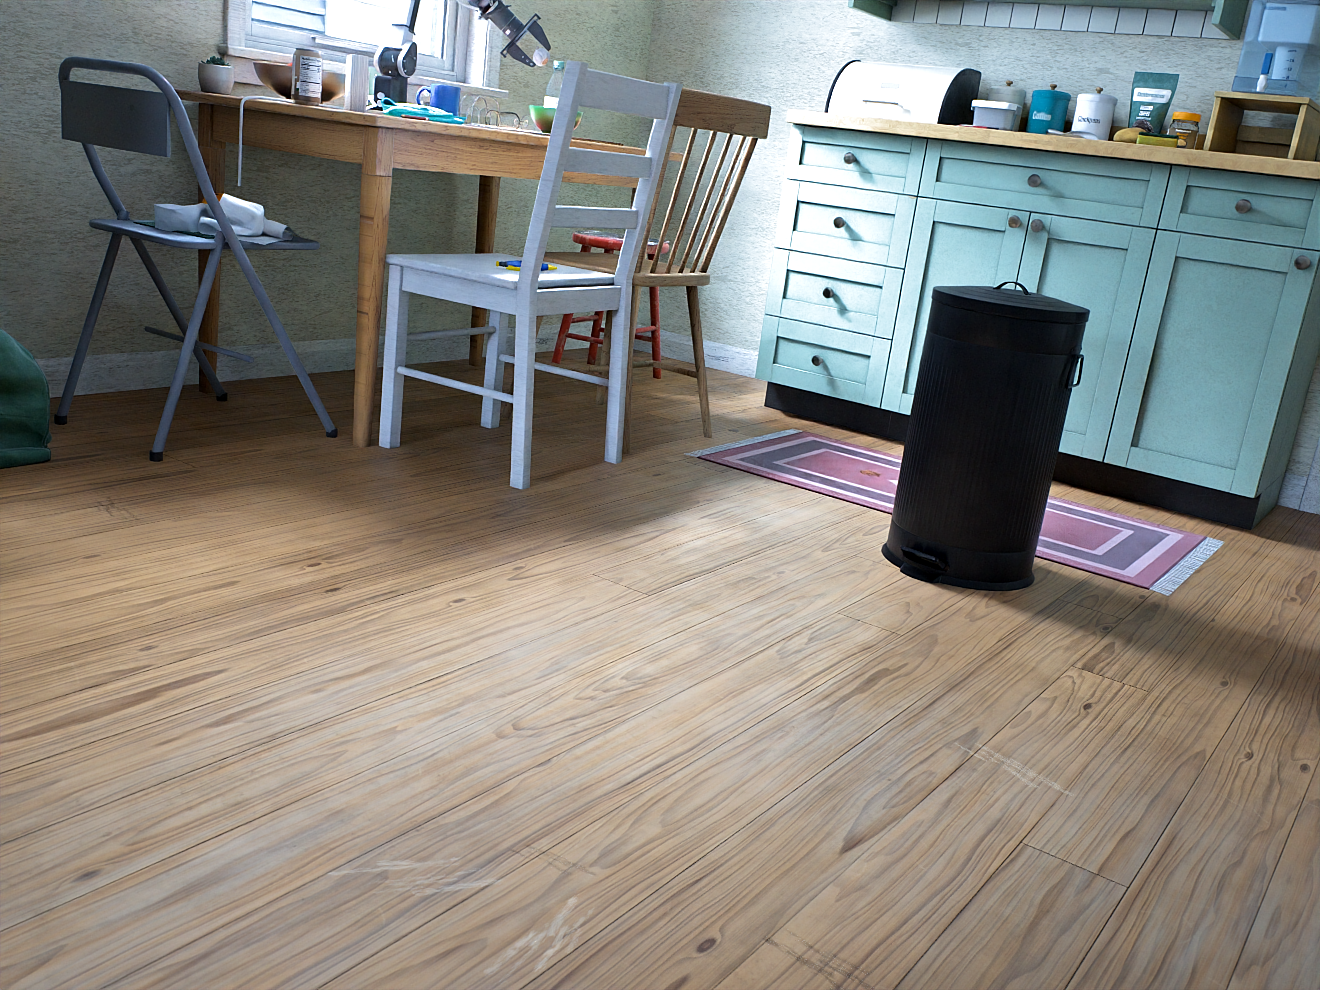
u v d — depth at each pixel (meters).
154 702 1.526
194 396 3.077
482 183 3.769
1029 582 2.430
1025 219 3.214
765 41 4.139
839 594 2.237
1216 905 1.377
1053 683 1.952
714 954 1.182
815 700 1.777
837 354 3.607
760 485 2.923
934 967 1.205
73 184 2.817
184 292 3.127
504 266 2.714
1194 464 3.066
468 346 4.026
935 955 1.224
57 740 1.410
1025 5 3.609
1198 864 1.460
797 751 1.615
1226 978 1.246
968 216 3.303
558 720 1.616
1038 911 1.322
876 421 3.658
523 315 2.551
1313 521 3.281
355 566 2.069
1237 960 1.279
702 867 1.324
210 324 3.076
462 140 2.809
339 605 1.898
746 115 2.991
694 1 4.274
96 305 2.676
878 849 1.404
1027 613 2.265
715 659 1.877
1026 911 1.319
